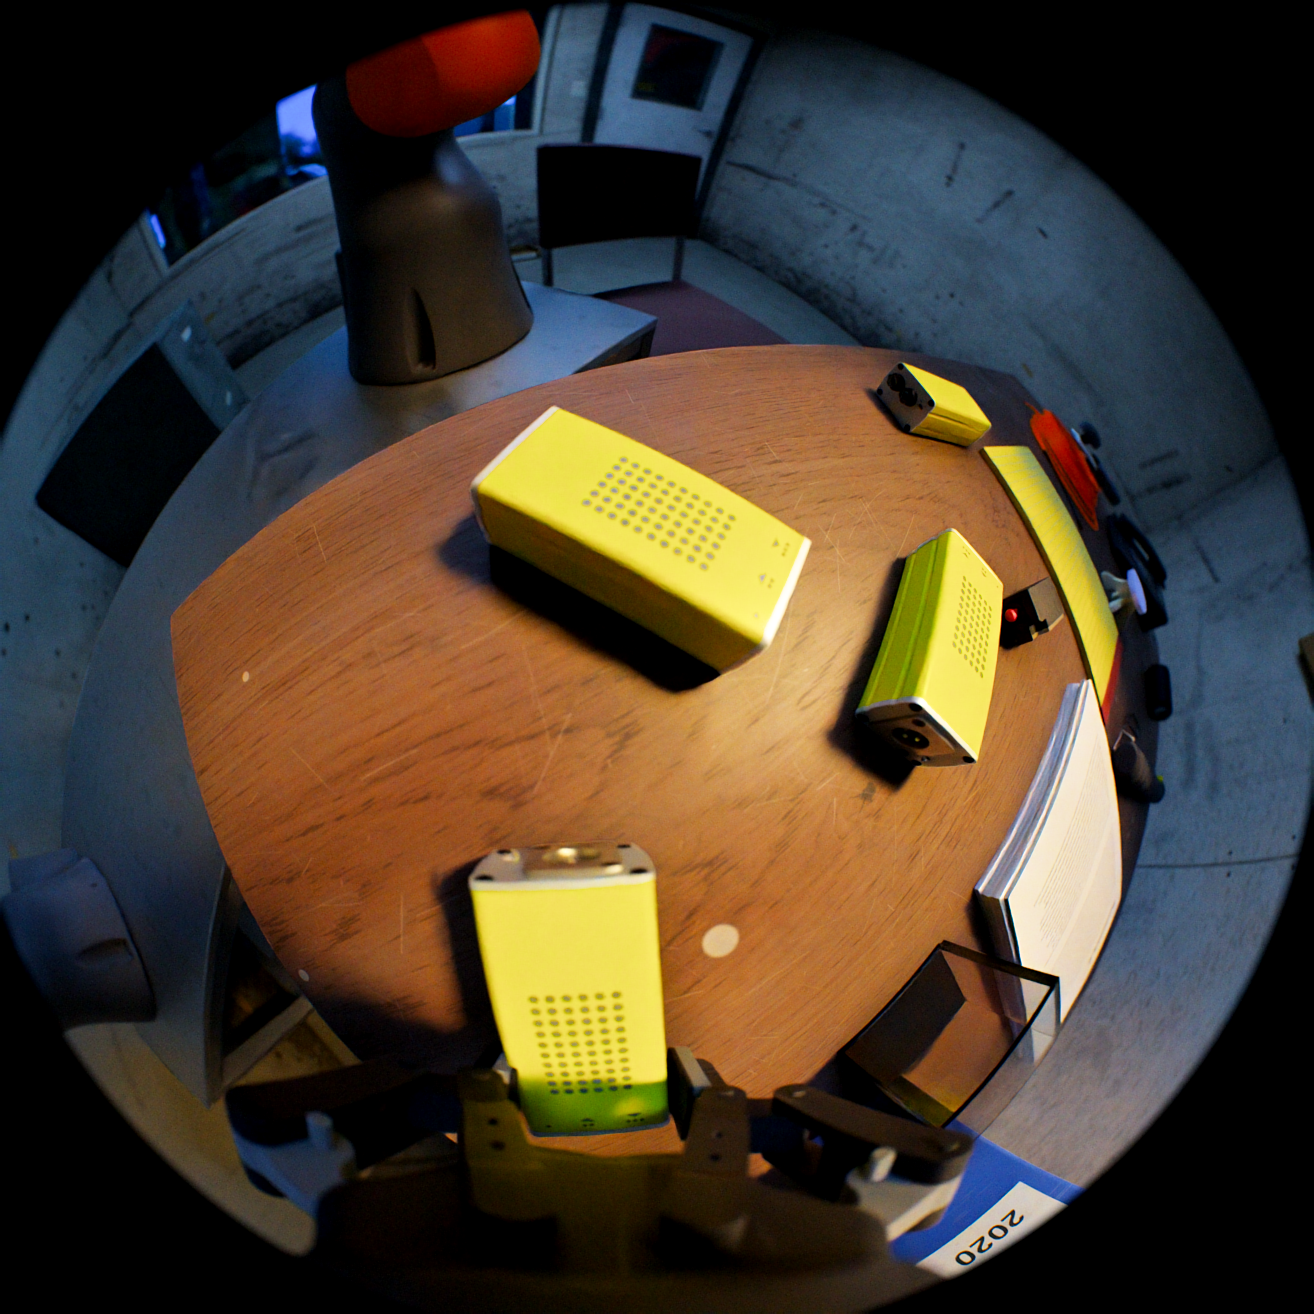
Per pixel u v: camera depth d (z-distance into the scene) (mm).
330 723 113
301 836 102
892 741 140
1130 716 226
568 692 131
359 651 120
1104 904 138
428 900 107
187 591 208
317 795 107
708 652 125
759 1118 51
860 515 174
